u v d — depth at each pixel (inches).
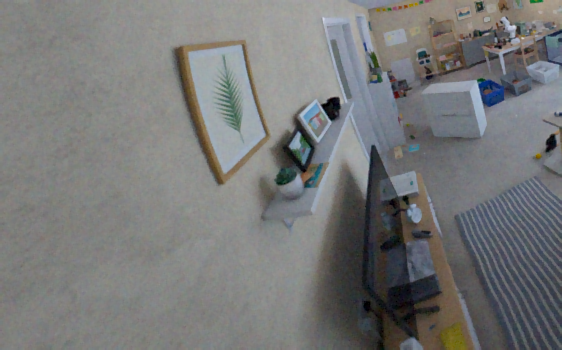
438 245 33.35
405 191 51.85
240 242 8.88
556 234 39.16
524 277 29.21
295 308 8.64
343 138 49.33
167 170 6.62
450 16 250.17
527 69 163.63
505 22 183.49
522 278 29.07
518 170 72.09
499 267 33.57
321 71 50.84
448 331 14.54
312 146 27.73
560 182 58.94
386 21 227.49
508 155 83.29
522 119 110.02
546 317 18.81
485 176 73.36
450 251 41.27
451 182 73.50
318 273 14.52
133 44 7.06
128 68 6.34
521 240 40.62
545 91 134.75
